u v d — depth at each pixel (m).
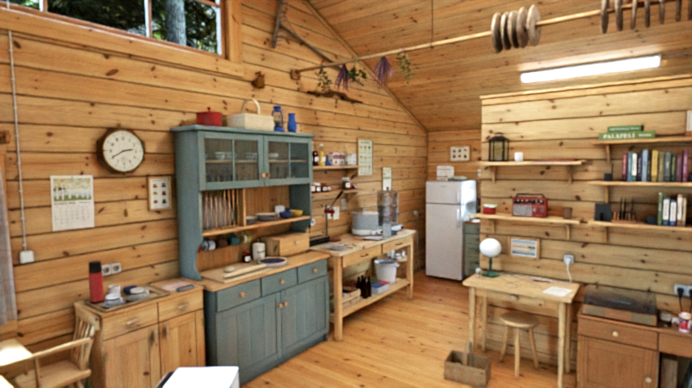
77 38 2.622
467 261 5.896
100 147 2.726
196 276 3.122
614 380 2.899
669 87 2.948
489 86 5.101
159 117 3.096
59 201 2.590
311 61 4.432
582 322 2.989
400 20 4.299
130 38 2.885
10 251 2.313
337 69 4.804
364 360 3.653
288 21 4.073
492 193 3.735
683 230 2.775
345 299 4.286
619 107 3.128
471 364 3.431
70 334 2.671
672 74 4.183
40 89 2.491
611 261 3.226
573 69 4.369
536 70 4.599
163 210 3.148
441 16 4.111
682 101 2.908
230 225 3.424
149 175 3.055
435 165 6.703
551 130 3.415
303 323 3.751
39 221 2.512
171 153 3.191
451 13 4.040
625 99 3.103
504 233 3.696
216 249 3.511
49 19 2.498
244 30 3.701
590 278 3.320
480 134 6.238
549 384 3.224
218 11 3.534
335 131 4.810
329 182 4.755
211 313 3.006
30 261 2.456
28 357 2.112
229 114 3.604
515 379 3.303
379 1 4.099
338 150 4.869
